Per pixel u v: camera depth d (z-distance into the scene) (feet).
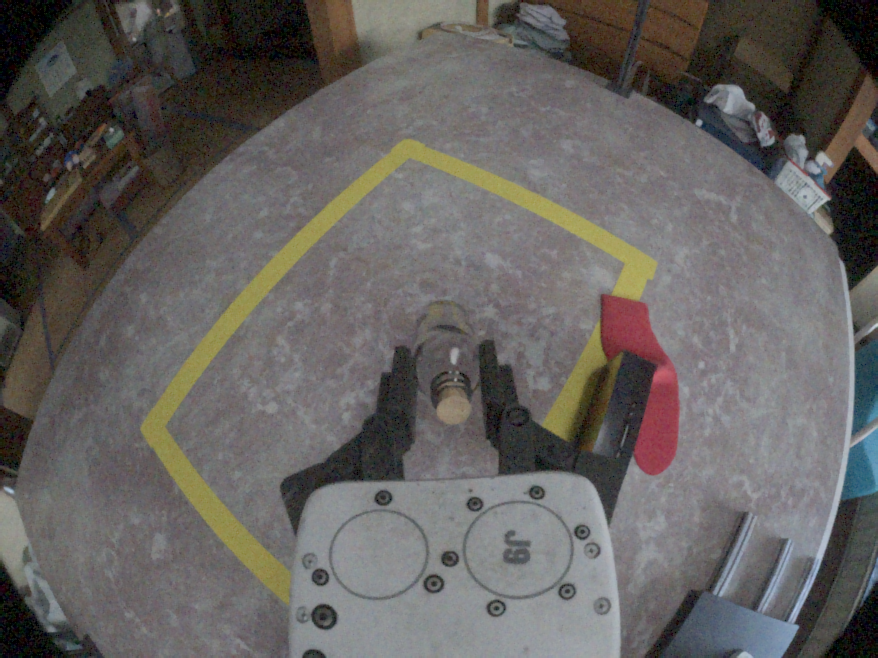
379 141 1.717
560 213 1.474
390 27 3.390
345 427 1.116
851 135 1.686
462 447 1.086
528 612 0.228
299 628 0.224
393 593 0.250
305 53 7.043
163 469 1.027
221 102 6.575
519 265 1.360
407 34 3.702
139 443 1.063
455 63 2.158
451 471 1.055
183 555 0.889
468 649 0.204
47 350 3.765
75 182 3.461
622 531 0.943
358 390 1.168
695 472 1.001
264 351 1.231
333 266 1.377
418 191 1.538
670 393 1.122
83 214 5.027
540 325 1.253
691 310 1.269
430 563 0.273
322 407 1.144
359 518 0.318
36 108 3.411
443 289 1.320
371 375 1.189
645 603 0.818
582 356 1.200
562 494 0.325
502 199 1.509
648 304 1.283
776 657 0.454
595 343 1.219
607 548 0.273
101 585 0.733
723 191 1.608
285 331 1.263
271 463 1.061
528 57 2.242
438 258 1.379
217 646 0.733
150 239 1.528
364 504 0.332
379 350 1.226
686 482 0.990
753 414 1.066
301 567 0.275
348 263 1.380
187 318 1.300
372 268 1.367
